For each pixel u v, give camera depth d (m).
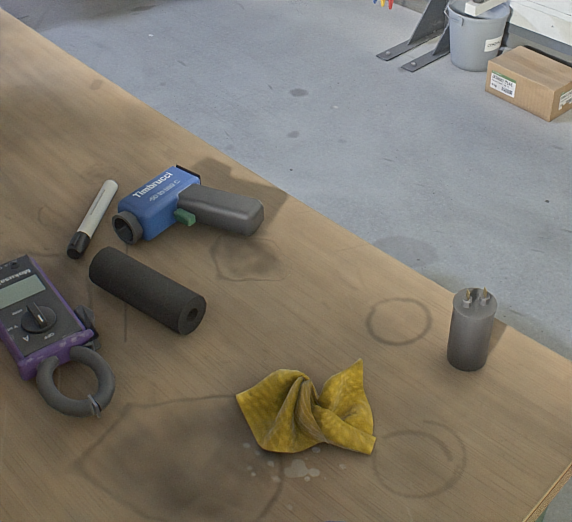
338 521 0.539
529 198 2.454
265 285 0.806
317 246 0.865
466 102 2.956
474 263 2.179
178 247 0.848
